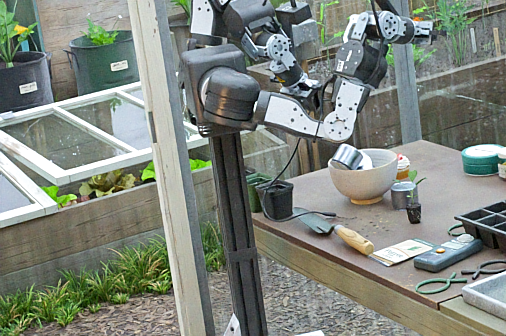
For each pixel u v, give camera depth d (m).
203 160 6.153
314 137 2.836
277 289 5.015
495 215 2.967
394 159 3.276
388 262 2.926
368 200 3.299
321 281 3.094
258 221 3.295
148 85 3.391
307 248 3.117
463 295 2.688
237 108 2.833
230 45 3.027
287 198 3.272
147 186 5.228
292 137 5.680
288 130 2.838
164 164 3.448
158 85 3.399
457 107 5.820
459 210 3.181
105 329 4.877
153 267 5.156
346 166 3.246
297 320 4.733
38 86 7.254
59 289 5.089
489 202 3.205
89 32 7.598
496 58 5.894
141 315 4.960
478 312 2.645
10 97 7.191
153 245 5.265
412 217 3.128
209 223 5.321
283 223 3.251
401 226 3.132
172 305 5.008
